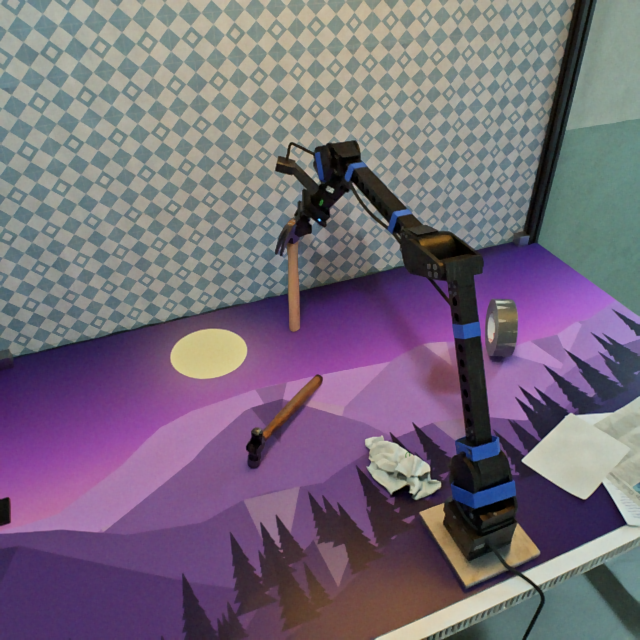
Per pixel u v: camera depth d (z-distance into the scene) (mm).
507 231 1989
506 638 1674
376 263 1845
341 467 1258
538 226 1963
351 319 1668
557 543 1112
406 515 1164
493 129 1717
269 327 1639
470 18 1496
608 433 1327
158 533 1131
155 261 1544
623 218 2379
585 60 1848
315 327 1639
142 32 1223
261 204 1570
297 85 1420
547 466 1256
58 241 1410
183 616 1003
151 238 1503
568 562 1083
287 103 1436
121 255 1499
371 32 1419
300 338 1601
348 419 1367
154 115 1328
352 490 1211
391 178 1680
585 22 1586
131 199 1422
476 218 1890
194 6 1234
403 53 1480
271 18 1311
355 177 1243
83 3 1153
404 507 1178
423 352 1555
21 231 1365
